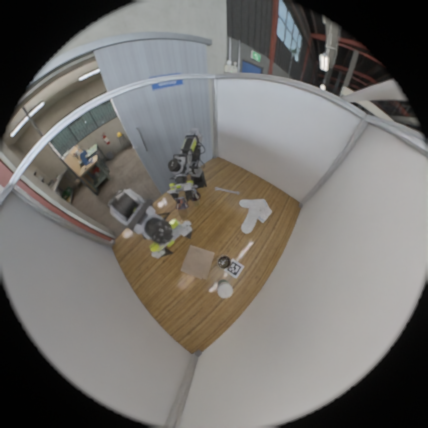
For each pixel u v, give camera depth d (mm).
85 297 194
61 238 238
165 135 1183
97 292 268
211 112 1456
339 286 128
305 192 705
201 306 483
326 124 314
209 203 823
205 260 616
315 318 126
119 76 354
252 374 93
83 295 192
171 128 1173
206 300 501
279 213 758
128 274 559
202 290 531
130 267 584
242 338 266
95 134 2157
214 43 501
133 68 372
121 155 3037
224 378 114
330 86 4564
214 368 175
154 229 229
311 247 352
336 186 355
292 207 780
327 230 302
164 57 437
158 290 523
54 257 156
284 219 731
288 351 103
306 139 461
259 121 588
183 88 859
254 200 799
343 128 254
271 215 753
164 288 531
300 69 1842
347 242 176
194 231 715
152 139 1091
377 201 104
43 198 340
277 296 337
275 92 374
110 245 640
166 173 1602
